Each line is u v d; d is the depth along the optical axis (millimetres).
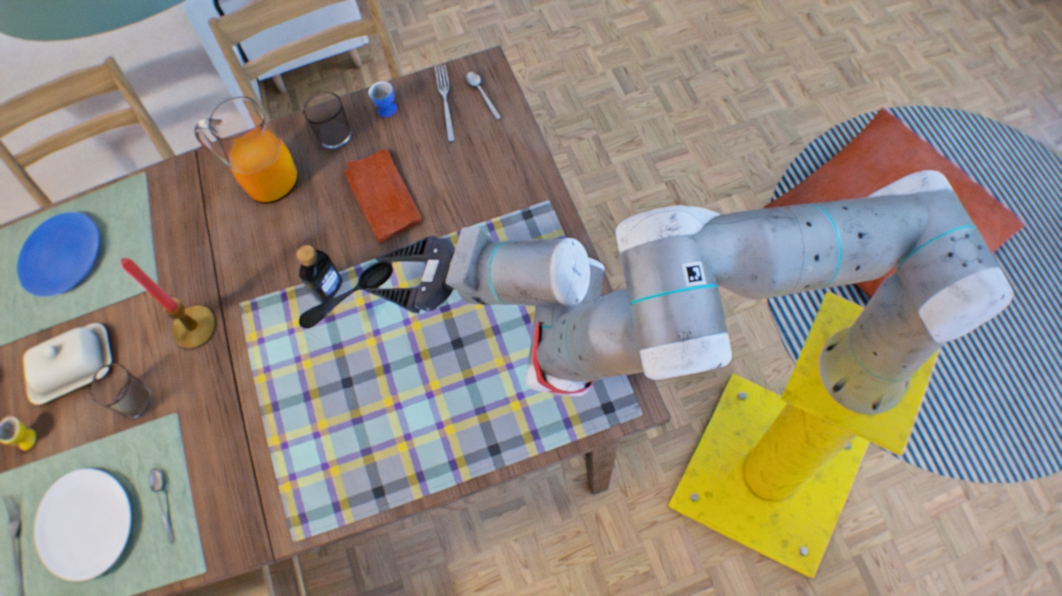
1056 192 2313
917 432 2013
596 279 1232
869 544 1900
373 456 1315
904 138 2262
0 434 1305
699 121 2505
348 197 1550
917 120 2460
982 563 1852
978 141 2413
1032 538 1867
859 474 1981
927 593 1833
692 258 842
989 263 923
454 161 1573
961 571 1849
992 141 2410
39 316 1472
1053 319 2125
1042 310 2140
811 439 1483
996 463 1957
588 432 1313
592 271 1227
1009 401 2029
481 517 1995
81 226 1548
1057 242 2235
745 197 2370
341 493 1289
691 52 2637
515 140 1587
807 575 1865
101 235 1547
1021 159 2374
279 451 1327
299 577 1751
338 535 1259
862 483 1970
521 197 1526
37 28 614
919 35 2632
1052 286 2172
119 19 615
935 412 2033
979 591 1822
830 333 1342
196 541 1261
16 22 617
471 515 1999
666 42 2663
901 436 1253
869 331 1123
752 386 2091
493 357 1382
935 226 949
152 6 618
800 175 2388
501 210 1515
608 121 2524
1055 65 2552
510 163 1563
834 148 2426
